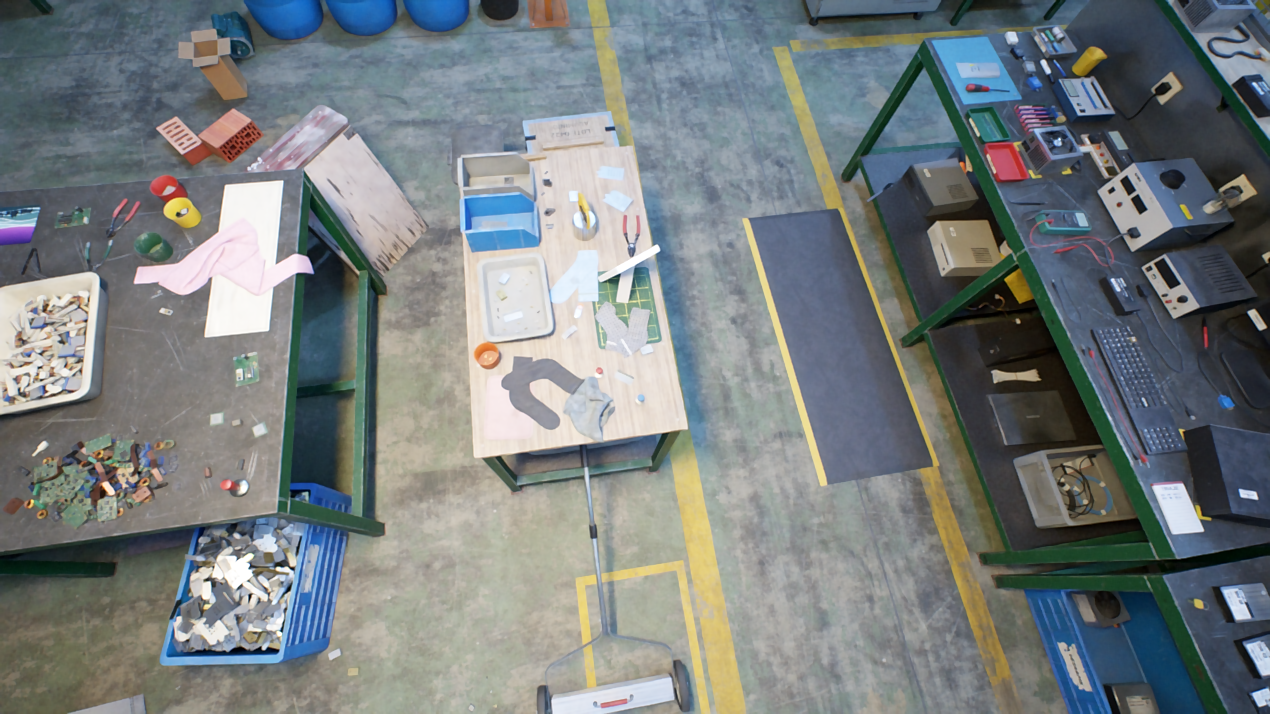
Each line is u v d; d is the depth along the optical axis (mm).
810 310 2898
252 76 3277
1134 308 1921
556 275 1964
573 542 2405
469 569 2339
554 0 3669
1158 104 2210
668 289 2905
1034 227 2049
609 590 2341
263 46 3371
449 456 2511
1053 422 2480
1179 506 1692
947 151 3089
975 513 2559
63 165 2967
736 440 2621
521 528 2414
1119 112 2329
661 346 1885
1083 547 1951
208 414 1647
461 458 2511
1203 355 1908
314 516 1771
